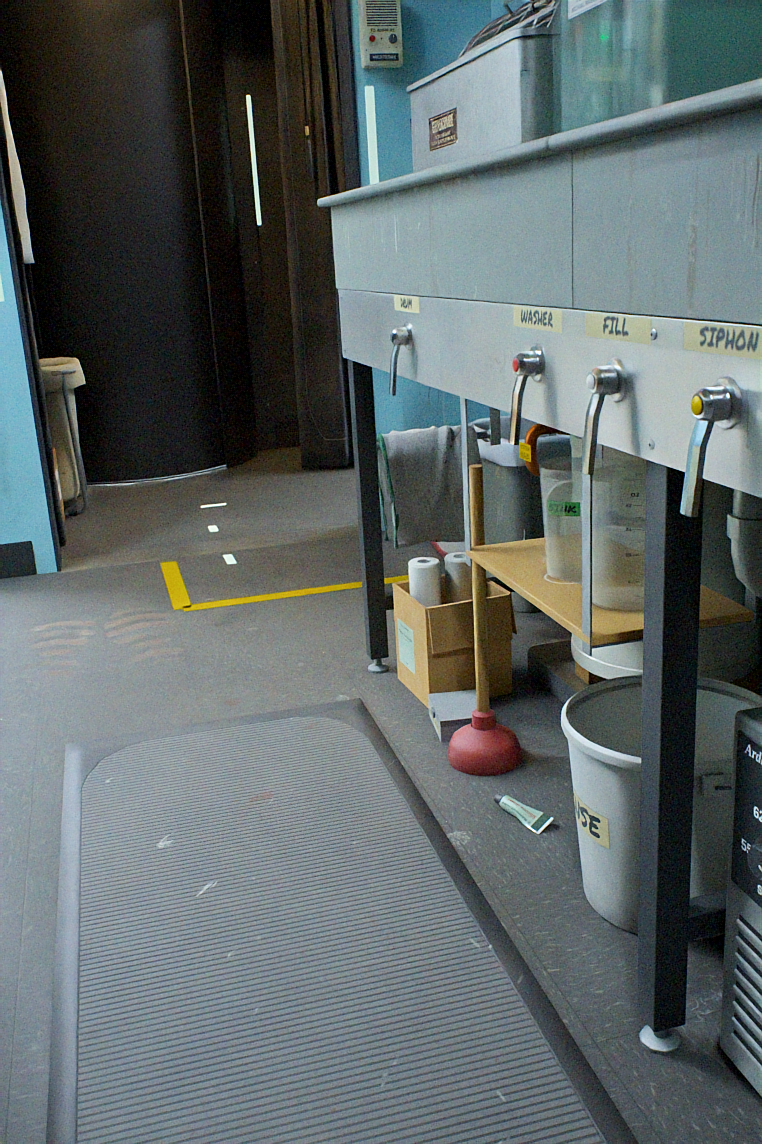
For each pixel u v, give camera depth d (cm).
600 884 133.5
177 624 254.0
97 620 260.2
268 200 446.4
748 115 74.5
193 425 424.1
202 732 194.5
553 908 138.0
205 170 407.2
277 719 198.1
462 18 292.6
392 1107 107.2
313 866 150.0
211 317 419.3
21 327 283.6
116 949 134.4
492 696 203.2
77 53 374.2
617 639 120.4
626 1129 102.9
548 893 141.3
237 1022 120.3
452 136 163.6
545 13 144.6
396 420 318.7
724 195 78.4
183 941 135.2
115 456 416.1
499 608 197.6
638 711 145.6
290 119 390.8
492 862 149.1
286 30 383.0
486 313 127.7
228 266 426.4
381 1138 103.5
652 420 93.1
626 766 122.6
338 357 409.1
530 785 169.5
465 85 155.9
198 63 398.0
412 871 147.4
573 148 98.5
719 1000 119.9
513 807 159.7
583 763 129.4
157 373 411.3
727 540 176.6
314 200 398.1
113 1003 124.6
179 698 211.1
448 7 290.9
